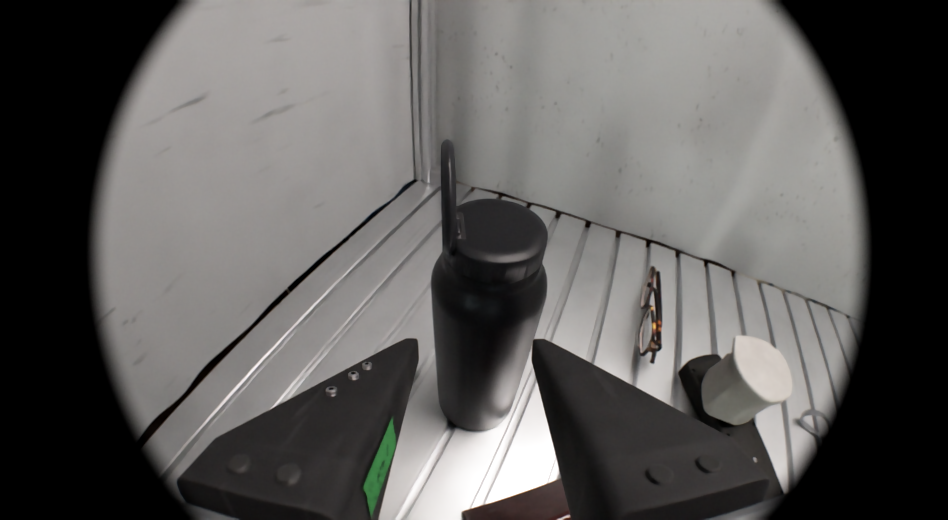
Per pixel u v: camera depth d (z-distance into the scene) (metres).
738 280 0.492
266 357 0.348
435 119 0.583
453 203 0.151
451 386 0.260
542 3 0.405
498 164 0.599
